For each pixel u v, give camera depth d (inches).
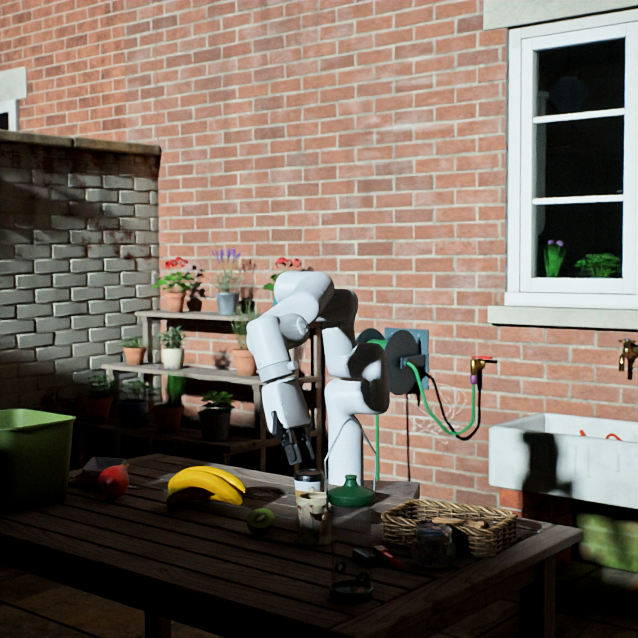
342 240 196.49
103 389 219.28
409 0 183.39
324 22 196.14
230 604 65.11
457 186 179.25
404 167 186.19
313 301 92.17
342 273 196.96
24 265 202.81
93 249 215.78
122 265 221.98
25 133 200.22
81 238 213.31
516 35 171.26
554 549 77.65
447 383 182.89
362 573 64.42
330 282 96.26
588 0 161.61
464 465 181.66
